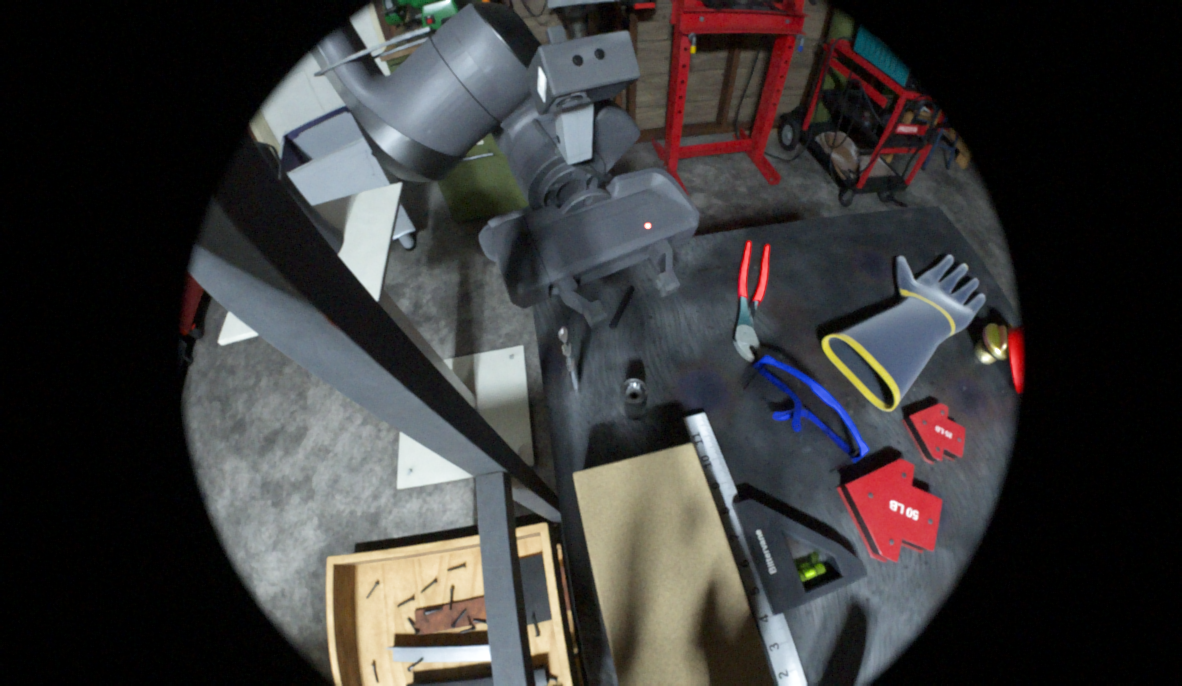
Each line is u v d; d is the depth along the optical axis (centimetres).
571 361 37.3
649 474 32.1
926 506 32.8
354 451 133.5
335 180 138.3
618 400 42.6
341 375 12.5
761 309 48.0
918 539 31.4
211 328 169.5
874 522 32.7
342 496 125.1
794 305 48.1
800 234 54.7
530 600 54.7
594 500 31.3
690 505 30.7
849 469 37.3
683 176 204.8
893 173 180.5
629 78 23.2
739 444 39.4
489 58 26.4
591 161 34.8
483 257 180.0
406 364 14.6
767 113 183.2
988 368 41.9
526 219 32.7
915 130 142.6
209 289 7.9
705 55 190.5
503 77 27.8
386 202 71.1
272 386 149.4
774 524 33.4
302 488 126.7
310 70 151.3
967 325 45.4
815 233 54.7
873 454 37.9
